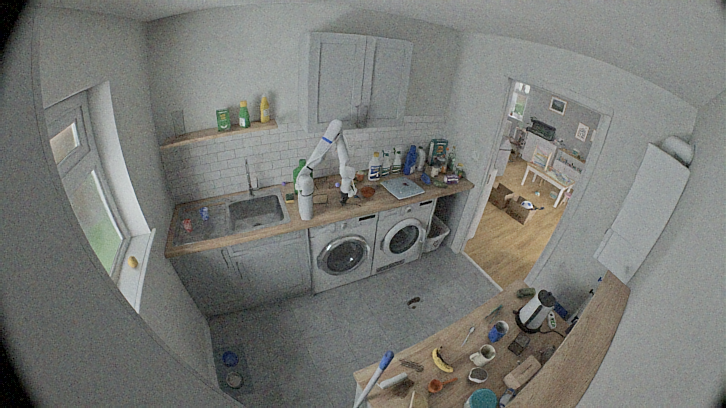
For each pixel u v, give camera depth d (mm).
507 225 3519
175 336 1033
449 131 2683
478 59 2085
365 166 2494
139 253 966
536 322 1056
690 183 464
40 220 75
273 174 2059
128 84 846
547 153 4230
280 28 1473
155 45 1042
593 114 4364
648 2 208
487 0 882
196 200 1789
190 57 1246
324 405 1391
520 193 4462
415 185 2273
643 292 531
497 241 3183
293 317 2016
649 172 712
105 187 805
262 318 1943
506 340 1065
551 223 3671
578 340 562
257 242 1656
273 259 1802
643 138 958
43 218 81
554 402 405
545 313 1020
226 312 1896
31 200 62
